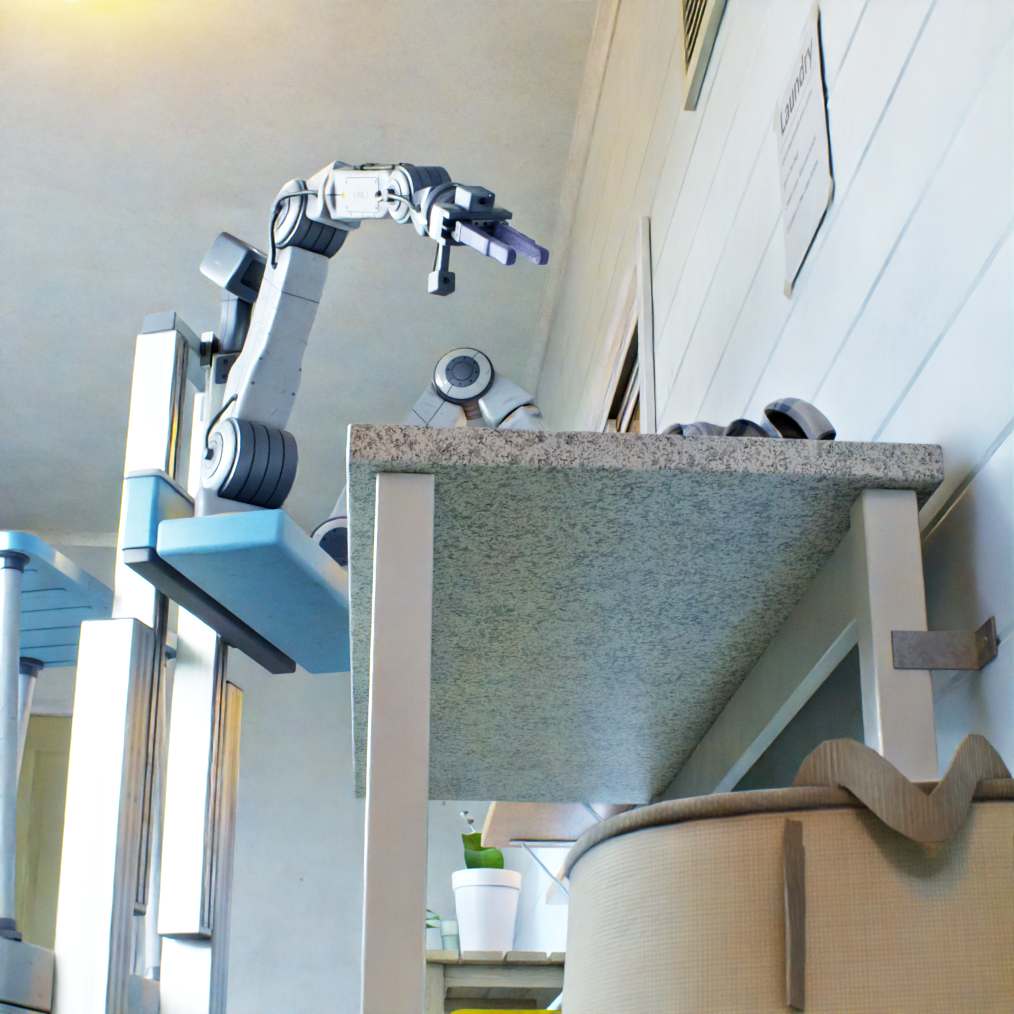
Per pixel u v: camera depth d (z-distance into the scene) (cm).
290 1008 610.3
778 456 137.8
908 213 157.7
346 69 396.8
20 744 273.0
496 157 430.1
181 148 426.0
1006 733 128.4
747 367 227.4
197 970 242.6
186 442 587.5
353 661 183.0
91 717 226.8
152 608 237.0
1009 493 129.8
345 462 602.7
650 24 324.2
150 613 236.8
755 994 80.9
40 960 219.1
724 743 197.6
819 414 148.2
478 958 344.5
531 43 387.9
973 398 138.5
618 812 319.3
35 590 246.9
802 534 149.1
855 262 175.5
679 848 85.2
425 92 405.1
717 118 253.7
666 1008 82.7
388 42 387.5
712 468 137.0
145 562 224.7
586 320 415.4
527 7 376.1
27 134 419.7
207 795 247.3
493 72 397.9
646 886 86.0
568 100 407.9
